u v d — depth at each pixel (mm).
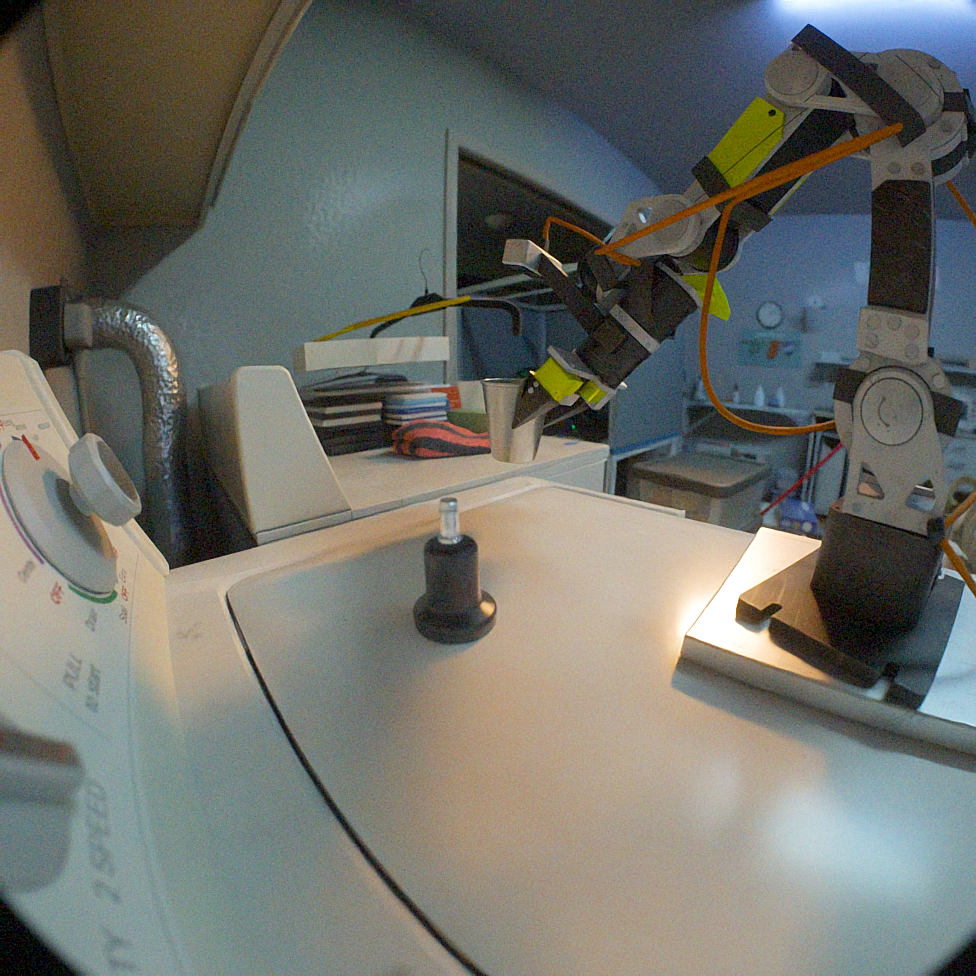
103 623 126
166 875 50
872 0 405
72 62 142
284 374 362
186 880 55
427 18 986
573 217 2056
